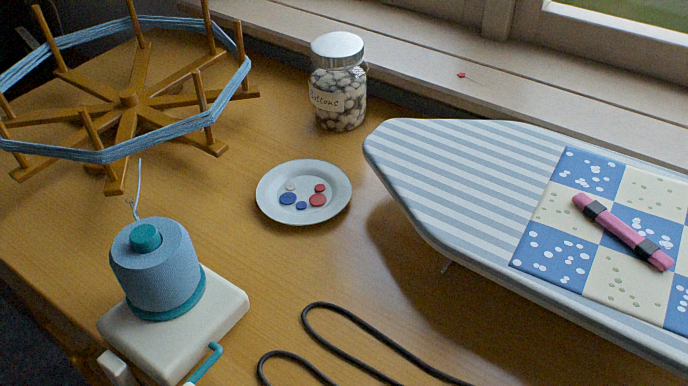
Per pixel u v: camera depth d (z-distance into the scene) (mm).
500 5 778
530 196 554
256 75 887
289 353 513
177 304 508
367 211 653
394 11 899
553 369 497
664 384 483
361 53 703
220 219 651
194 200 676
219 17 916
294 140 759
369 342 524
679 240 505
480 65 767
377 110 805
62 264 607
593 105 688
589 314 451
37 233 643
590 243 505
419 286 571
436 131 638
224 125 789
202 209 664
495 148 612
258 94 778
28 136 786
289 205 658
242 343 528
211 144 689
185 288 505
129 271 469
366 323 534
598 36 742
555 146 611
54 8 1421
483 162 595
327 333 533
